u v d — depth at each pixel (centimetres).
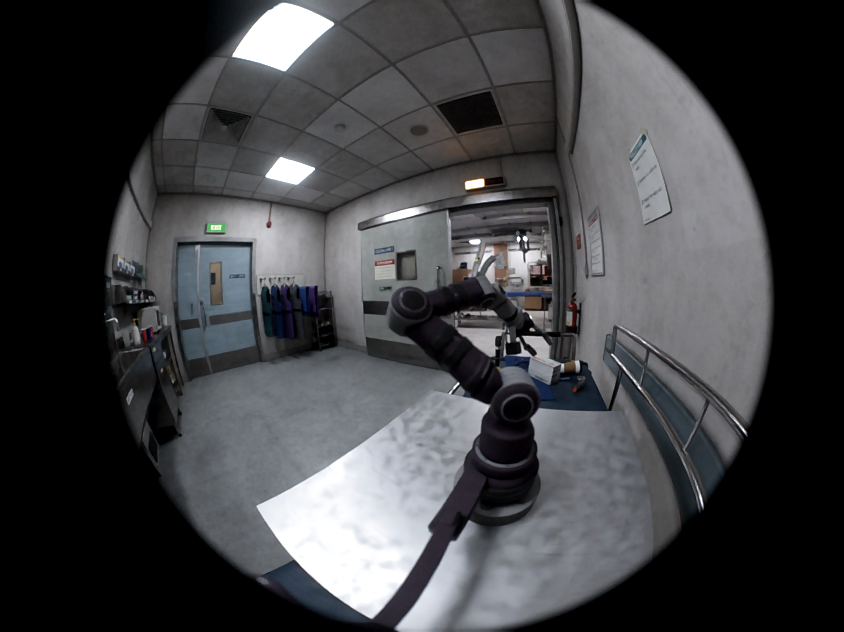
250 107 65.1
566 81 61.8
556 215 194.3
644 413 37.4
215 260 190.8
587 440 36.5
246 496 43.6
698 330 20.5
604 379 88.2
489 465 23.3
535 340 390.7
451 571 11.1
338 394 203.8
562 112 102.7
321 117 121.7
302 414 154.5
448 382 241.5
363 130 158.9
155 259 75.9
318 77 71.5
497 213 465.2
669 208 28.3
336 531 16.8
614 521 10.8
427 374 266.8
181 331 131.9
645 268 50.3
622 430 34.3
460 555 14.5
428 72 90.9
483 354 26.3
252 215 237.0
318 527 16.3
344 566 9.4
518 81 92.3
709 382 12.7
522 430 23.3
